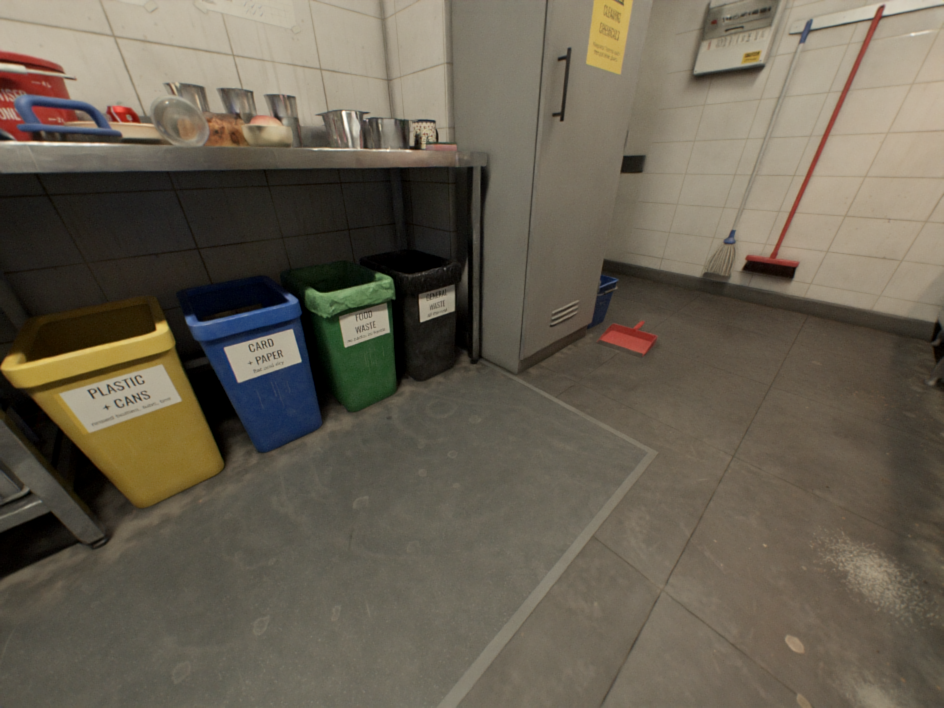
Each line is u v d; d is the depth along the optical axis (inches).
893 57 64.56
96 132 27.49
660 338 74.37
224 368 37.67
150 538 35.07
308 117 53.13
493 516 37.06
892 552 33.45
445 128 53.38
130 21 38.51
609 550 33.80
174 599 30.13
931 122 63.93
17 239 38.65
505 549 33.89
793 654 26.58
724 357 67.00
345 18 51.78
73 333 38.98
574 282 62.02
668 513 37.32
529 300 54.36
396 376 61.55
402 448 45.98
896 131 67.09
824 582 31.11
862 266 76.32
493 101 46.33
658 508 37.87
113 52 38.49
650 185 101.81
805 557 33.09
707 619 28.65
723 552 33.56
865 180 71.94
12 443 27.45
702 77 85.27
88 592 30.65
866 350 69.17
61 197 39.69
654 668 25.89
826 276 81.04
